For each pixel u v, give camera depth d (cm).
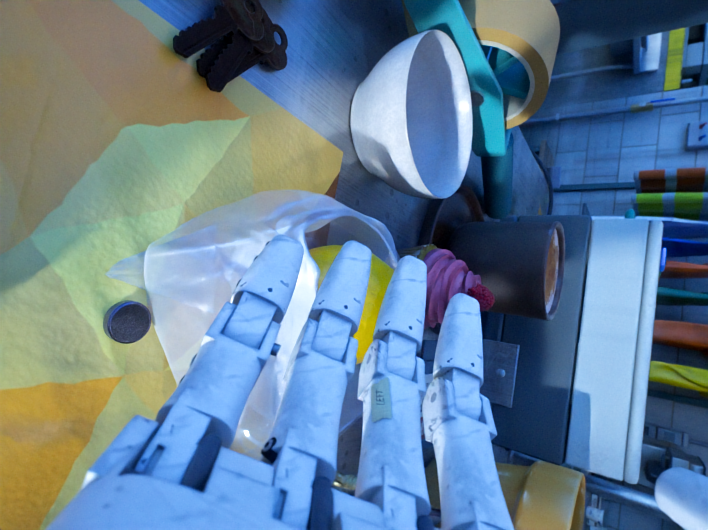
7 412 12.7
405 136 22.1
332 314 10.7
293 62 21.5
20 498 13.1
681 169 219.3
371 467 7.9
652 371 206.6
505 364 46.2
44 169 13.0
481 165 41.1
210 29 16.6
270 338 9.2
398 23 29.4
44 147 13.0
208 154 17.8
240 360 8.3
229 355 8.2
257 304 9.7
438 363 11.7
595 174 285.9
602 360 41.3
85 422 14.6
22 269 12.8
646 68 274.0
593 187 282.3
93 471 5.1
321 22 23.0
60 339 13.7
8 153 12.3
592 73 290.3
